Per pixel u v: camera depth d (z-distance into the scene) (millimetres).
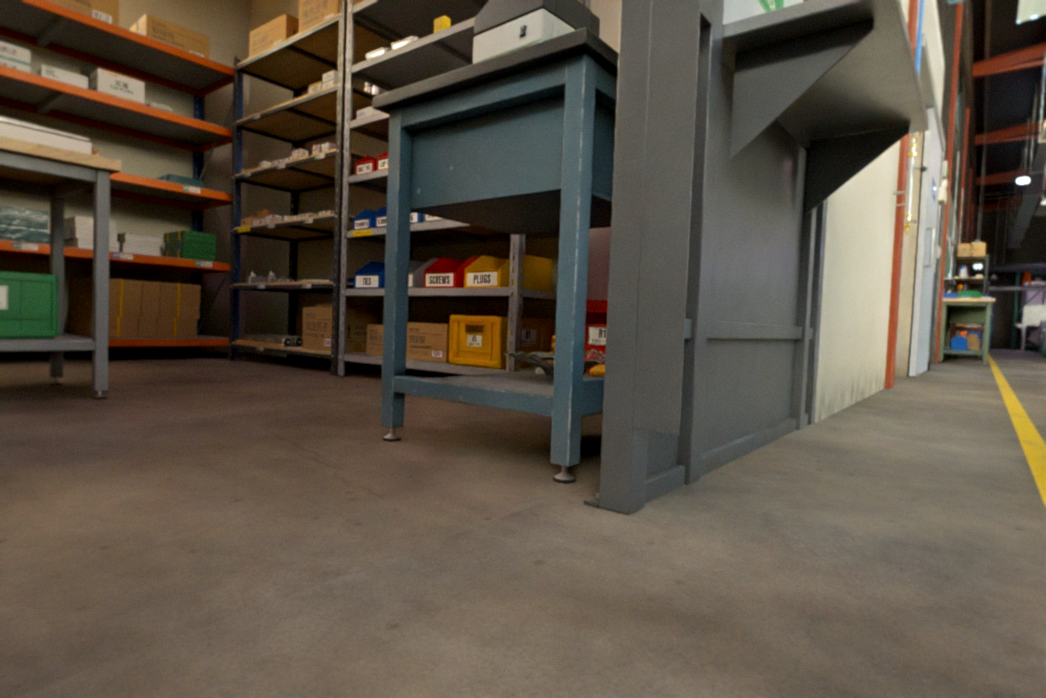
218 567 728
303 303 4109
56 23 3260
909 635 627
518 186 1291
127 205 3950
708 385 1321
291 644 565
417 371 3384
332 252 3890
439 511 972
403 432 1632
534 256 2581
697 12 905
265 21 4393
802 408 1930
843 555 847
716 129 1200
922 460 1525
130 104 3394
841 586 742
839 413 2374
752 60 1239
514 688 510
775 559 822
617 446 997
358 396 2330
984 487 1270
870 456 1550
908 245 4723
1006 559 856
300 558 764
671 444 1178
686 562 800
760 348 1619
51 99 3330
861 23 1114
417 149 1493
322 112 3490
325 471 1194
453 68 2967
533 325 2617
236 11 4441
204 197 4020
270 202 4371
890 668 563
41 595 641
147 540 804
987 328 7425
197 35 3750
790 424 1856
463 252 3150
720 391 1385
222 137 4029
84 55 3695
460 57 2806
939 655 589
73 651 540
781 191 1696
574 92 1146
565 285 1163
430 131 1463
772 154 1607
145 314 3590
